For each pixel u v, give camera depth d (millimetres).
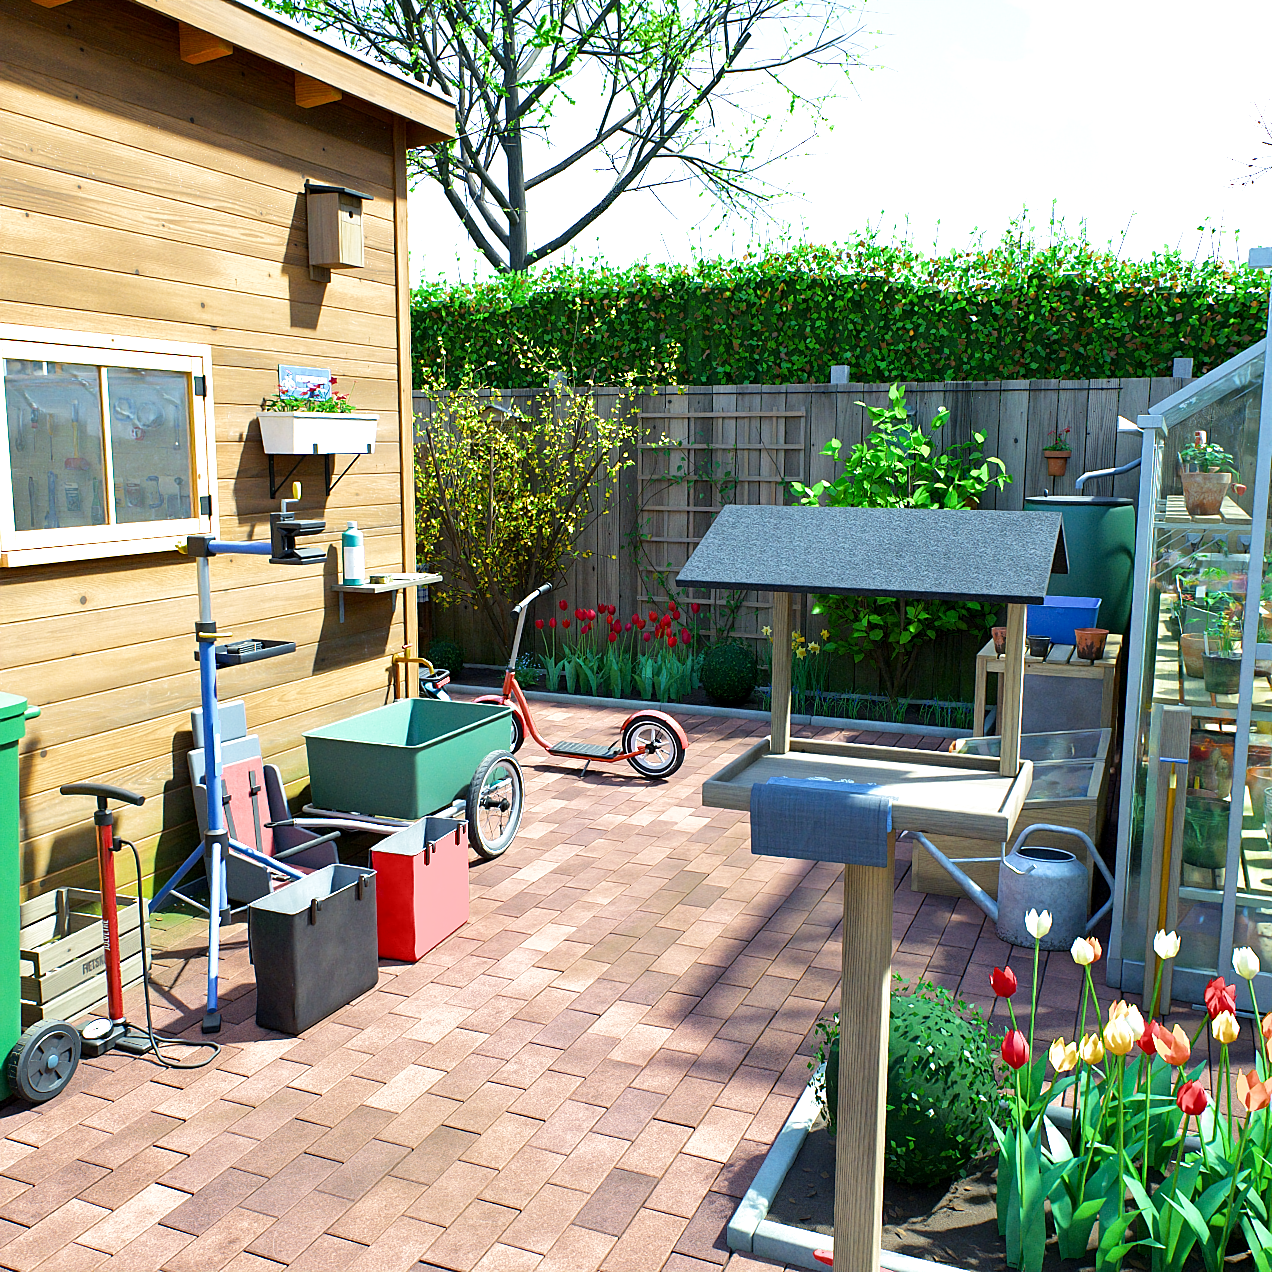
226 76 4104
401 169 5024
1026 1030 3233
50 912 3561
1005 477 6891
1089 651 5127
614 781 5608
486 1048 3130
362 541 4775
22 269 3429
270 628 4480
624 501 7798
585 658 7533
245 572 4339
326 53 4286
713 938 3830
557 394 7506
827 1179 2530
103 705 3790
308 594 4667
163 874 4066
